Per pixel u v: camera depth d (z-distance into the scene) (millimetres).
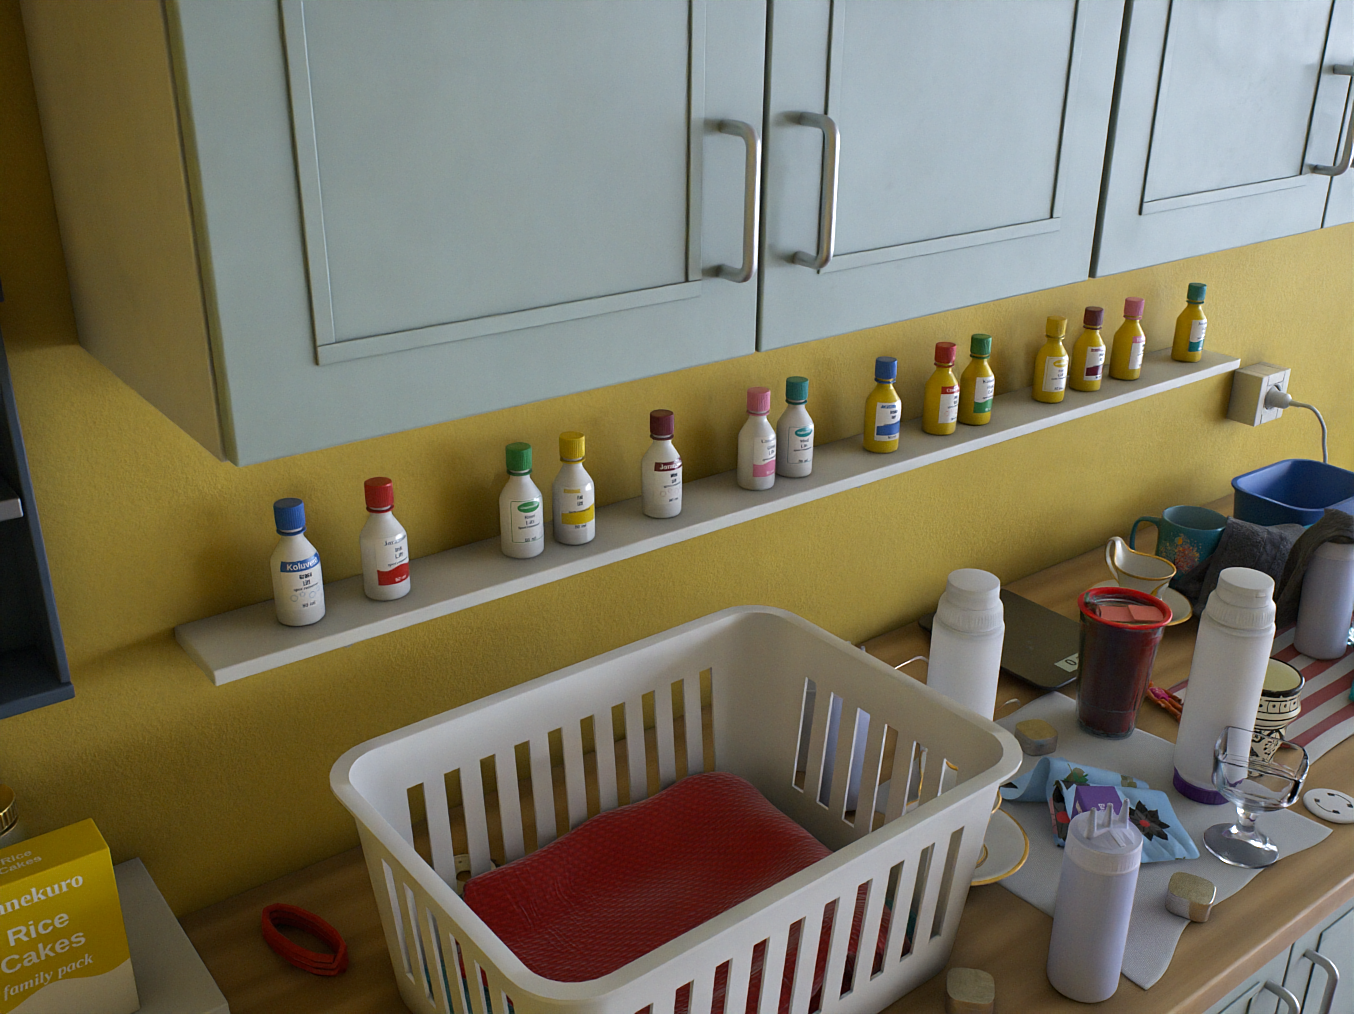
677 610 1487
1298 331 2147
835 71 951
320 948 1184
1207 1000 1162
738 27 890
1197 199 1281
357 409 809
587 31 822
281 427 783
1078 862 1085
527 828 1345
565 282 872
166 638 1125
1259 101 1296
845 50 954
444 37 766
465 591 1189
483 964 915
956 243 1089
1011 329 1691
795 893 927
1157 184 1237
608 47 834
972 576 1316
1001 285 1146
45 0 854
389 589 1164
